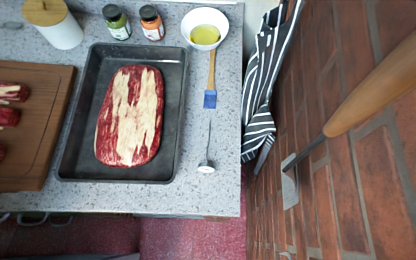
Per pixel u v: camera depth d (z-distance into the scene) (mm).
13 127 683
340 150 344
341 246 346
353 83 315
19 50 815
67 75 740
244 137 763
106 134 680
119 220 1493
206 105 742
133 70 759
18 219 1139
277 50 503
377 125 275
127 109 701
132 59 805
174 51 774
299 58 543
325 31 411
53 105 706
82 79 724
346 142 329
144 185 669
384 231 254
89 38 837
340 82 349
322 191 398
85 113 724
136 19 867
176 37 842
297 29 581
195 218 1460
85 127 720
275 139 728
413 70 144
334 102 363
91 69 756
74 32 792
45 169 652
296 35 586
